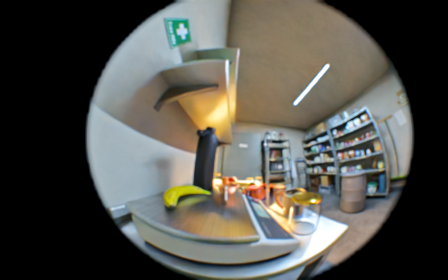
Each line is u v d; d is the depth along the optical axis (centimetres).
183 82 20.6
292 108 198.0
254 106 201.4
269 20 29.1
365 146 84.1
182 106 33.1
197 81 21.7
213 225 7.3
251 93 160.1
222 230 6.5
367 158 74.3
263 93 158.8
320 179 185.1
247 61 92.5
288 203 20.4
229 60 34.9
